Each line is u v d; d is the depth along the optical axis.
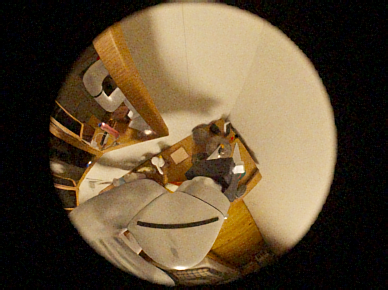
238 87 0.272
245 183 0.333
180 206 0.061
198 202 0.064
